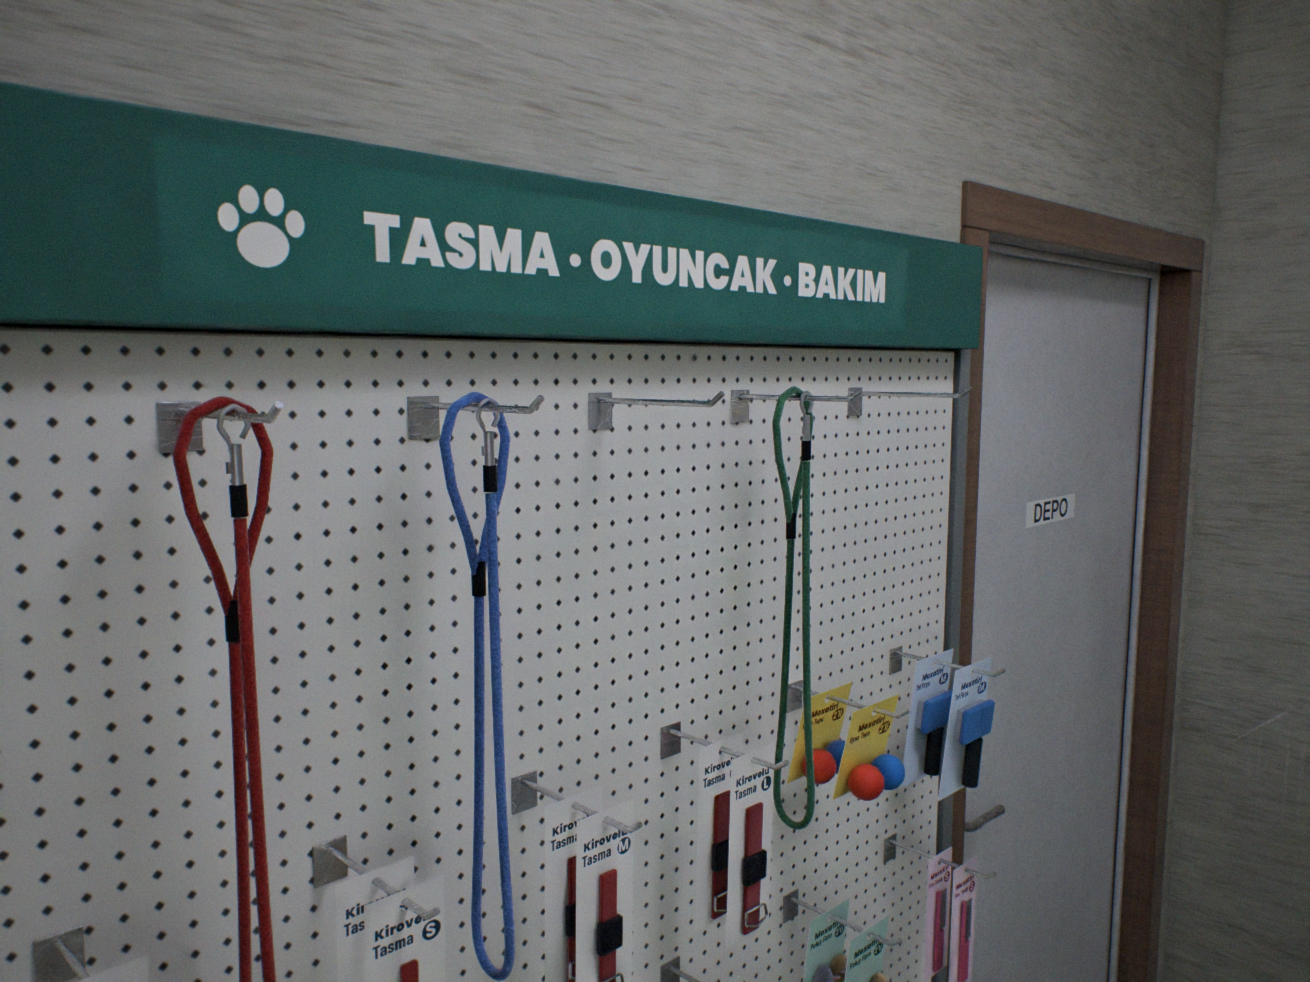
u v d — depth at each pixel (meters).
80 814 0.750
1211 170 2.338
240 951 0.770
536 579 1.028
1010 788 2.072
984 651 1.942
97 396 0.733
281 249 0.776
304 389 0.841
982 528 1.893
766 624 1.294
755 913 1.120
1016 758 2.079
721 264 1.118
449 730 0.971
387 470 0.901
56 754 0.735
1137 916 2.490
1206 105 2.280
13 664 0.711
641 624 1.138
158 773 0.786
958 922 1.461
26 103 0.653
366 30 0.885
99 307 0.693
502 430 0.880
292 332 0.863
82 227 0.681
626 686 1.130
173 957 0.807
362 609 0.896
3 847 0.717
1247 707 2.414
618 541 1.102
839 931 1.362
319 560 0.863
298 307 0.790
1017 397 1.943
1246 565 2.389
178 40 0.780
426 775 0.958
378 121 0.900
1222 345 2.385
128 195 0.699
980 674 1.443
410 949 0.813
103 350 0.733
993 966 2.091
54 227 0.670
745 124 1.232
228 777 0.825
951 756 1.428
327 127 0.868
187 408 0.775
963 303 1.484
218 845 0.824
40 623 0.721
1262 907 2.429
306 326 0.796
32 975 0.737
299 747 0.866
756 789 1.107
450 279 0.882
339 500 0.871
